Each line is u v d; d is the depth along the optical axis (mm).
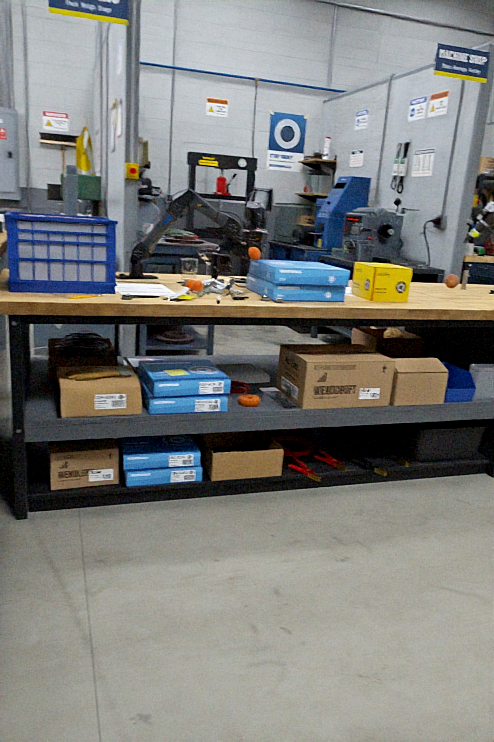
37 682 1436
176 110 6385
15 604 1702
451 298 2786
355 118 6129
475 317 2487
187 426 2242
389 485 2632
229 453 2362
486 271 6671
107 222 2122
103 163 5193
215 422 2272
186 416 2229
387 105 5519
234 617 1713
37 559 1919
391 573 1979
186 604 1754
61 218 2068
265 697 1439
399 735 1359
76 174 3932
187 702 1409
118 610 1707
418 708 1438
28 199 6173
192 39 6237
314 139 6928
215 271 2460
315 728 1362
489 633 1721
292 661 1560
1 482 2410
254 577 1905
